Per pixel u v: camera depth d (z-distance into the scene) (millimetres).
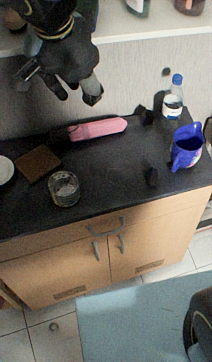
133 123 1226
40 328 1697
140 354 549
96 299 569
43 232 1053
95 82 591
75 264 1374
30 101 1025
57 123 1149
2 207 1001
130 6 803
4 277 1214
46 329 1702
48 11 407
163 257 1750
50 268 1309
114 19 804
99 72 1039
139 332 562
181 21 850
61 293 1609
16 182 1043
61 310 1754
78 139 1120
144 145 1197
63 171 1007
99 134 1146
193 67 1178
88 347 536
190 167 1200
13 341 1646
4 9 747
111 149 1163
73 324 1740
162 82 1183
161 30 821
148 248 1550
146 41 1010
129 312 572
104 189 1097
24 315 1705
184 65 1154
